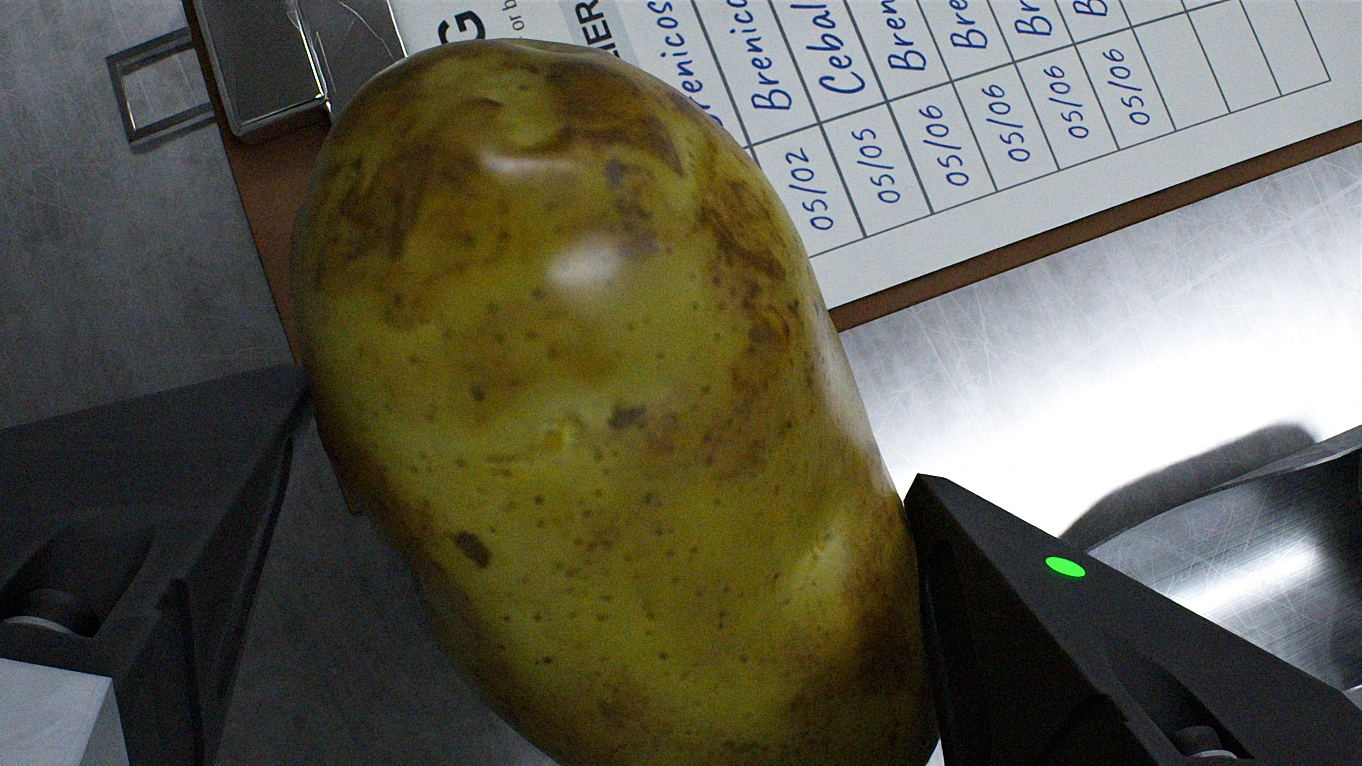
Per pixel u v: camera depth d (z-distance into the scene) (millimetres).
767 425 107
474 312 93
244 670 234
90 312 234
